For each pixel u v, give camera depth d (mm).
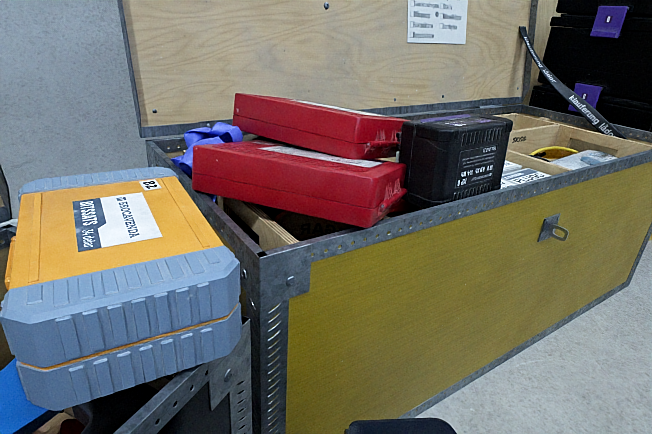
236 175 361
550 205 505
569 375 599
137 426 204
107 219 269
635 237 732
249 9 556
